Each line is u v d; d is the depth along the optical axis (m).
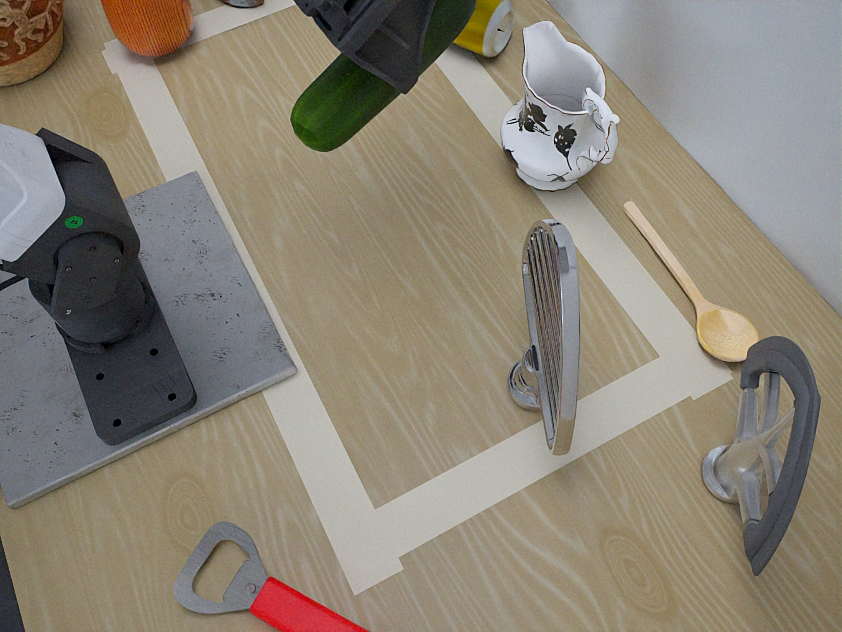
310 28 0.753
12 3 0.651
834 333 0.576
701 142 0.641
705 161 0.647
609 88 0.703
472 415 0.553
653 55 0.648
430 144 0.677
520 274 0.609
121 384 0.549
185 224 0.629
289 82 0.718
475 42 0.698
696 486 0.523
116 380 0.551
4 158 0.421
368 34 0.418
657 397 0.555
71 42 0.753
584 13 0.713
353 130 0.488
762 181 0.595
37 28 0.682
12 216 0.430
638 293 0.597
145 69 0.732
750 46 0.546
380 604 0.492
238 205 0.650
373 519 0.518
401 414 0.555
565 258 0.407
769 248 0.614
